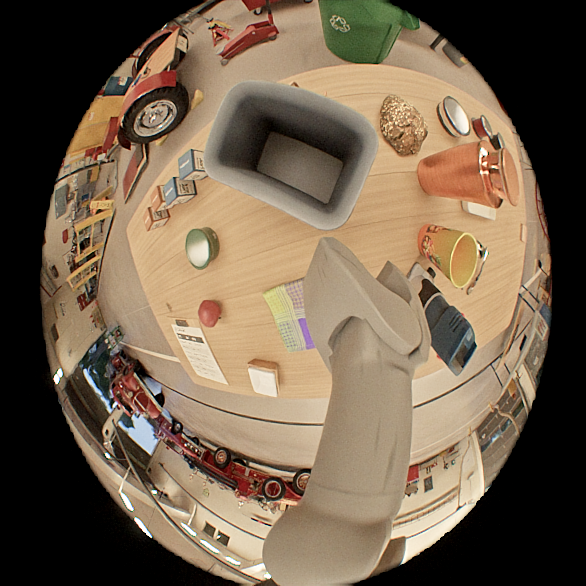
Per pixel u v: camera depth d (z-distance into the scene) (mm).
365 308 101
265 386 494
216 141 157
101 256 2220
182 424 6318
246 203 312
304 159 257
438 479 2317
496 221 164
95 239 2106
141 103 309
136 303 2166
